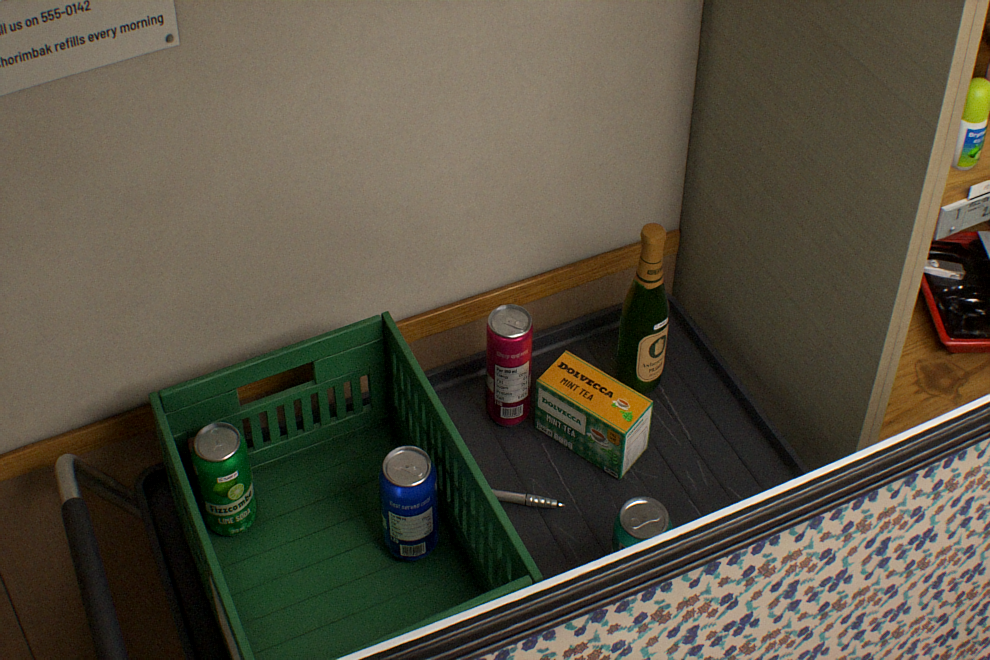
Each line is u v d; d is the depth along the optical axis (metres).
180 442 1.428
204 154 1.360
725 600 1.010
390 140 1.465
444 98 1.466
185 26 1.261
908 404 1.627
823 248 1.454
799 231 1.492
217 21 1.275
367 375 1.522
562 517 1.498
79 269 1.367
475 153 1.534
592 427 1.522
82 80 1.240
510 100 1.512
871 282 1.381
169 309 1.456
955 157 1.355
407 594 1.394
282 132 1.391
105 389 1.478
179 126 1.325
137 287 1.418
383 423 1.571
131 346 1.461
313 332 1.580
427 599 1.390
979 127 1.328
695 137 1.667
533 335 1.685
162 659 1.796
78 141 1.278
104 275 1.387
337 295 1.563
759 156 1.532
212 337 1.510
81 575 1.276
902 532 1.084
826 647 1.152
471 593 1.396
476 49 1.446
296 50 1.339
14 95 1.213
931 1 1.166
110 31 1.220
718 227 1.672
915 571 1.144
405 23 1.382
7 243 1.304
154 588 1.703
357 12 1.346
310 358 1.451
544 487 1.531
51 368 1.424
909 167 1.267
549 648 0.936
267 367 1.428
